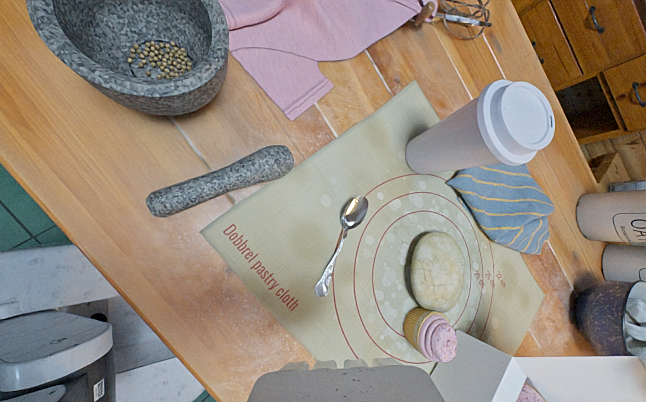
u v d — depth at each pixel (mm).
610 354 417
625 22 1042
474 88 432
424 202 357
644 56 1056
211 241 245
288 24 299
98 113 220
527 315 427
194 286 236
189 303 233
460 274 320
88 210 211
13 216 823
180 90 173
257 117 276
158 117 238
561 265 484
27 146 200
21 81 202
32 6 145
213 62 182
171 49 229
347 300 295
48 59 210
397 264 330
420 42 390
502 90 225
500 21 483
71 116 213
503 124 218
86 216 210
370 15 331
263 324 258
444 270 309
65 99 212
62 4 159
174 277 231
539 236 435
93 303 718
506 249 420
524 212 396
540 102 236
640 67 1081
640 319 452
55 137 207
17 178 196
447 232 372
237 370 244
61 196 205
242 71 274
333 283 289
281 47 293
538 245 432
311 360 274
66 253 587
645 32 1020
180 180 240
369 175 326
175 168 240
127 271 218
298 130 294
